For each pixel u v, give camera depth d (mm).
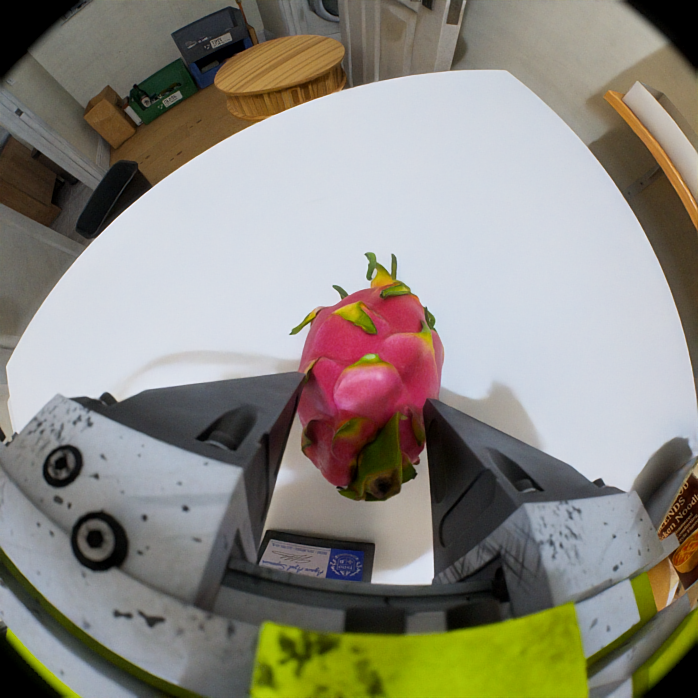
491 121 199
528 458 60
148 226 203
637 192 284
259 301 193
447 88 204
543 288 185
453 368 184
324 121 204
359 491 88
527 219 190
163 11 481
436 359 125
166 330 194
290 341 190
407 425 98
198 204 202
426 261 190
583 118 292
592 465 173
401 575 174
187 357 192
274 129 205
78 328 200
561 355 181
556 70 250
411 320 124
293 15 793
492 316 185
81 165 920
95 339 198
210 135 1154
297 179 199
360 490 86
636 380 175
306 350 127
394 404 99
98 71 623
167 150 1165
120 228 206
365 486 82
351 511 180
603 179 190
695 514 82
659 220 268
